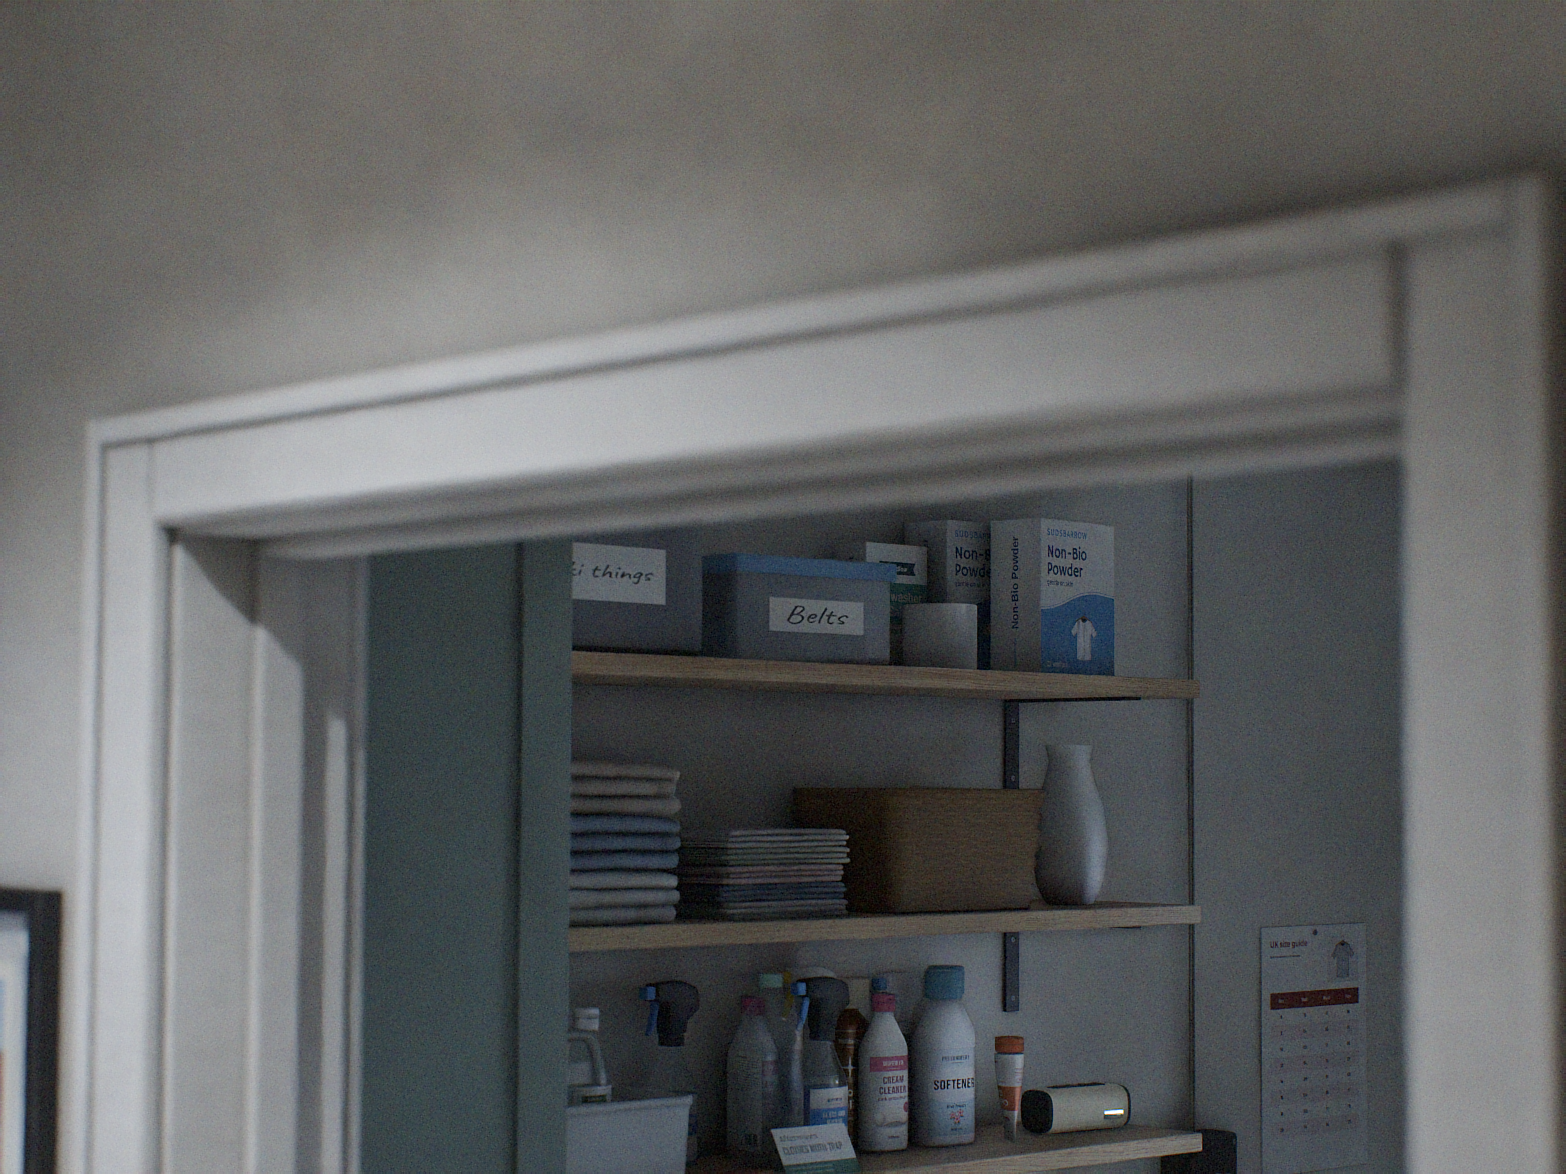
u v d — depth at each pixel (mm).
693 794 4092
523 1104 3207
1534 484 1164
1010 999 4512
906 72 1470
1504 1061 1168
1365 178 1262
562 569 3278
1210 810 4881
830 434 1468
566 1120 3247
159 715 1939
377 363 1792
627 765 3674
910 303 1423
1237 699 4943
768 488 1617
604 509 1719
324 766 2021
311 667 2017
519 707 3234
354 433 1771
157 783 1935
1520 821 1161
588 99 1654
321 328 1838
